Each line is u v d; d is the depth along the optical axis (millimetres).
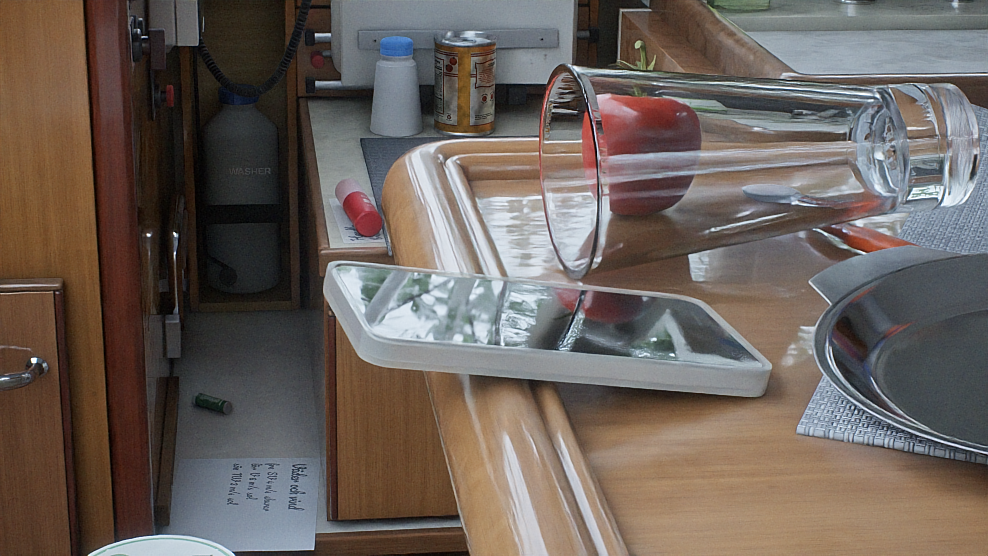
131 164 1494
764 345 694
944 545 540
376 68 2062
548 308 658
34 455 1545
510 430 577
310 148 2003
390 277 654
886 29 2037
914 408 629
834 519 555
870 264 717
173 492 1811
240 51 2322
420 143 2026
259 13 2309
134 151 1496
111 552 877
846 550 536
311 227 1979
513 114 2177
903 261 717
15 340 1509
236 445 1921
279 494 1811
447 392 635
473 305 644
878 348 673
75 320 1529
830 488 576
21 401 1527
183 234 2033
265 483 1835
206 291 2340
